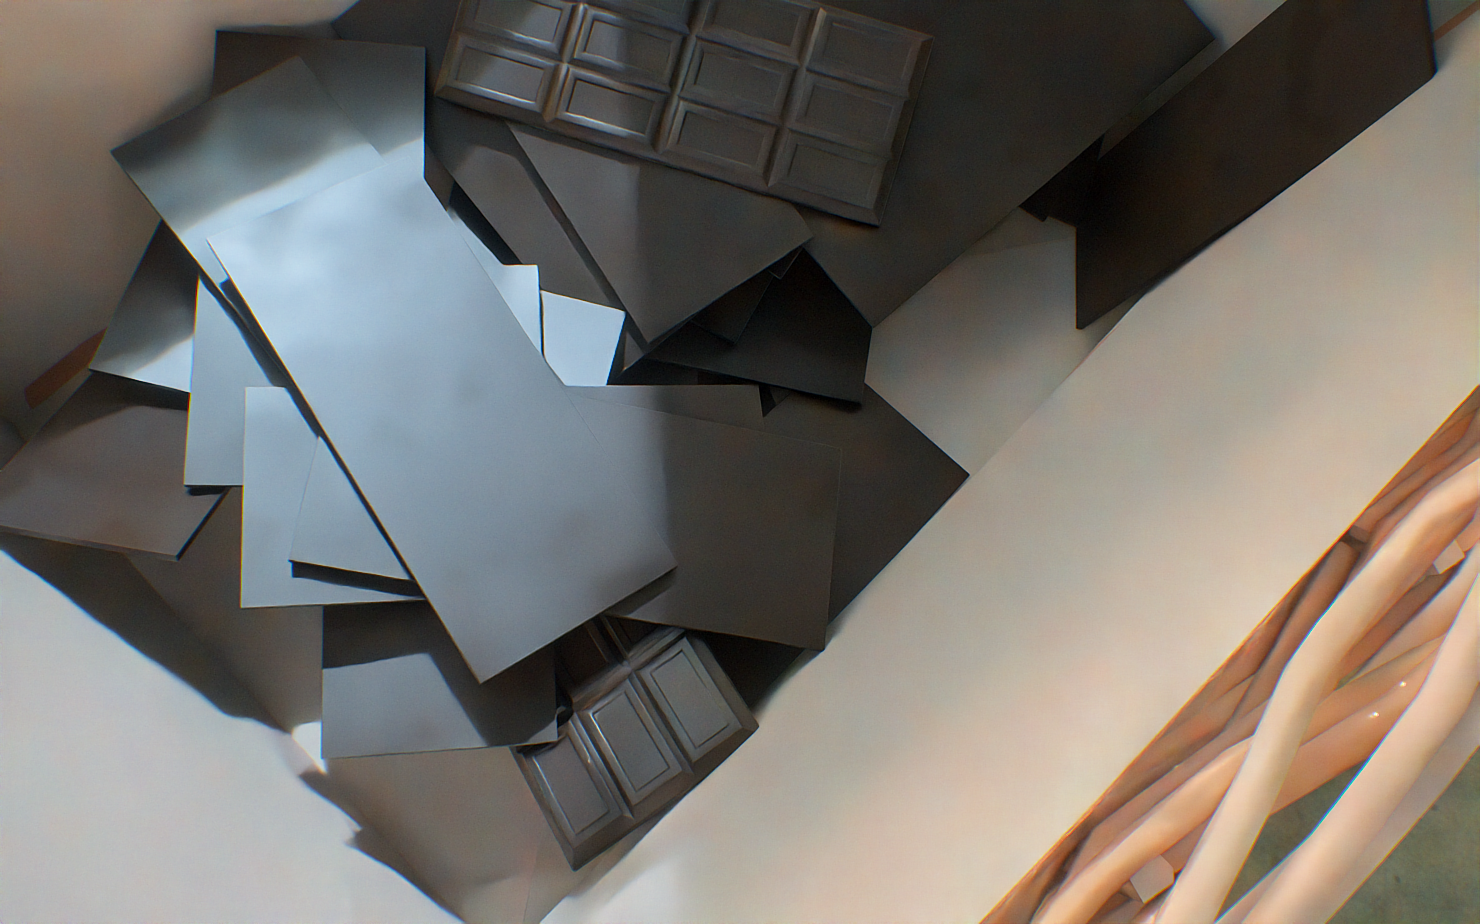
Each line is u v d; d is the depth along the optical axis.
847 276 0.489
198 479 0.419
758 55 0.479
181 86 0.472
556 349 0.475
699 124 0.477
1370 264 0.279
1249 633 0.175
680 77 0.479
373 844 0.447
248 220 0.443
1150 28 0.495
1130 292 0.498
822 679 0.389
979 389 0.526
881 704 0.304
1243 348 0.309
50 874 0.300
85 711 0.372
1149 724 0.175
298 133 0.457
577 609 0.408
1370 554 0.181
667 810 0.413
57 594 0.417
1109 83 0.494
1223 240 0.451
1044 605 0.266
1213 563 0.209
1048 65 0.493
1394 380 0.214
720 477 0.442
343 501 0.408
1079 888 0.163
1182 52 0.495
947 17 0.492
